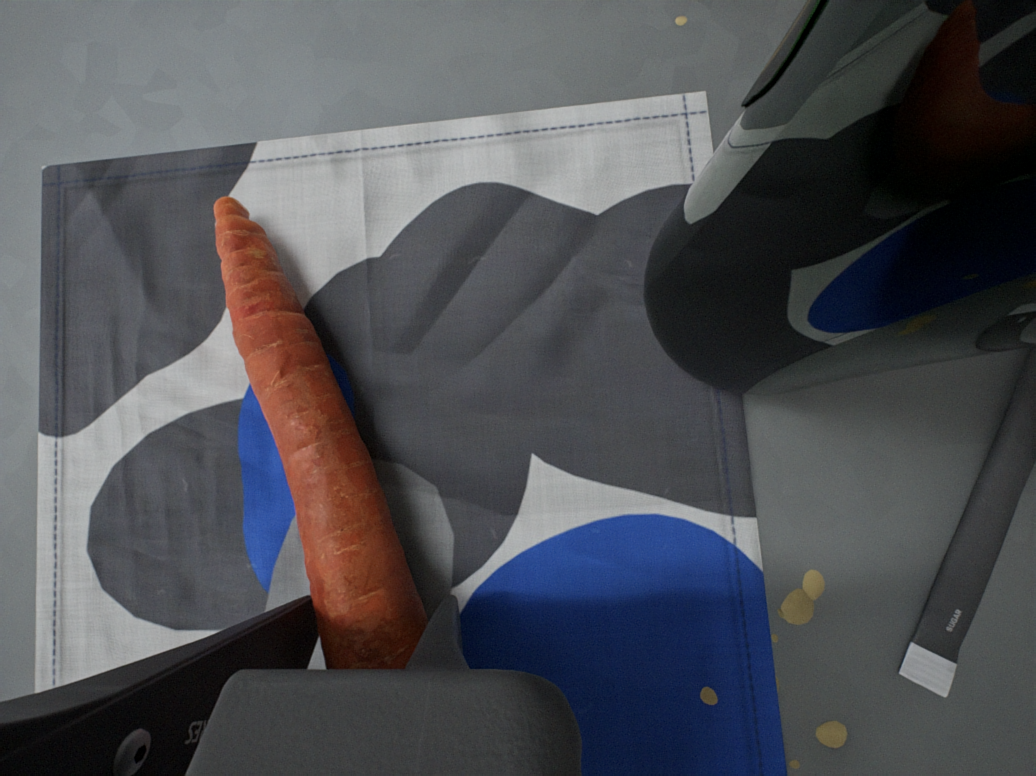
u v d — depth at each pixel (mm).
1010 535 137
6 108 168
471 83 159
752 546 140
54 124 167
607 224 151
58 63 169
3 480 157
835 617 138
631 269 149
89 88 167
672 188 151
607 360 147
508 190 154
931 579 137
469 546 145
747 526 141
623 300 149
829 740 135
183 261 159
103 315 159
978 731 133
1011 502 132
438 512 146
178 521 151
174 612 149
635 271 149
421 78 160
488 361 149
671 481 143
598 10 158
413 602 129
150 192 161
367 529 128
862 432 142
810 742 136
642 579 141
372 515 130
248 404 153
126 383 156
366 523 129
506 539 145
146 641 148
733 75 153
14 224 164
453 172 155
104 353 157
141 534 151
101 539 152
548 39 158
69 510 154
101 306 159
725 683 137
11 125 168
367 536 127
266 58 164
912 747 134
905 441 141
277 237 157
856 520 140
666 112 153
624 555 142
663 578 141
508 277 151
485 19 160
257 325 134
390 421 150
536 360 149
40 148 166
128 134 165
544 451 146
